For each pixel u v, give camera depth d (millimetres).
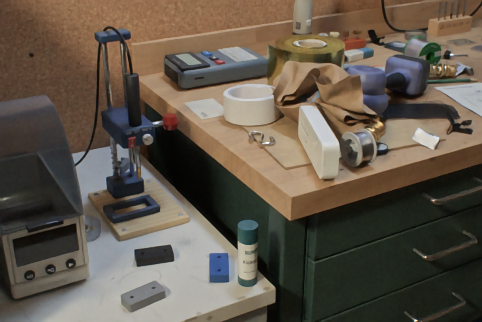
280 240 1041
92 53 1377
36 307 968
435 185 1140
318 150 986
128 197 1235
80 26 1342
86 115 1423
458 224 1216
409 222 1144
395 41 1668
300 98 1163
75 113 1409
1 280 1026
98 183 1310
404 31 1723
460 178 1166
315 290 1091
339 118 1071
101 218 1191
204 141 1176
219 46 1493
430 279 1239
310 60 1236
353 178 1005
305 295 1111
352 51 1526
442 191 1155
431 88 1361
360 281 1140
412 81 1284
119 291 1002
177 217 1172
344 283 1121
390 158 1068
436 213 1171
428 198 1114
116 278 1031
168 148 1473
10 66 1305
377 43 1639
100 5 1346
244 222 986
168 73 1386
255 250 989
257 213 1195
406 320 1252
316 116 1053
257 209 1192
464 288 1307
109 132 1163
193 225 1171
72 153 1441
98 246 1111
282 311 1098
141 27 1408
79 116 1416
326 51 1245
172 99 1302
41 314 954
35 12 1288
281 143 1107
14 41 1290
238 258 1000
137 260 1053
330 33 1570
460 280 1289
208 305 973
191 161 1411
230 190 1273
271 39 1554
